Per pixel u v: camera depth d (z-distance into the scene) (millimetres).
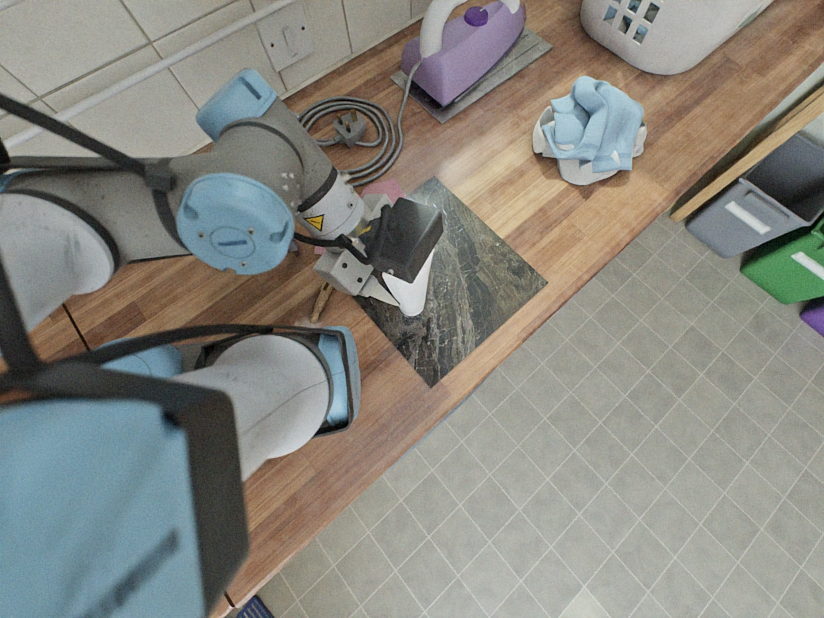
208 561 92
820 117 1299
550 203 550
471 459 1261
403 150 585
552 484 1235
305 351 246
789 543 1176
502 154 582
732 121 605
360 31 633
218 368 178
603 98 533
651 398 1331
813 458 1262
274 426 181
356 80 637
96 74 436
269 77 583
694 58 606
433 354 470
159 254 226
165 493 80
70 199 189
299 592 1131
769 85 633
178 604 80
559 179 565
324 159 297
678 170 571
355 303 496
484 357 470
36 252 168
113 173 200
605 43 657
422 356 469
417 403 451
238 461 112
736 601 1123
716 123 604
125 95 471
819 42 670
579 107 556
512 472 1247
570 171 558
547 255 520
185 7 446
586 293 1472
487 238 528
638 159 579
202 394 106
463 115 610
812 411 1316
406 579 1143
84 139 167
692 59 607
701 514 1204
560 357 1383
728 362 1376
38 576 53
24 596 51
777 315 1440
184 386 110
